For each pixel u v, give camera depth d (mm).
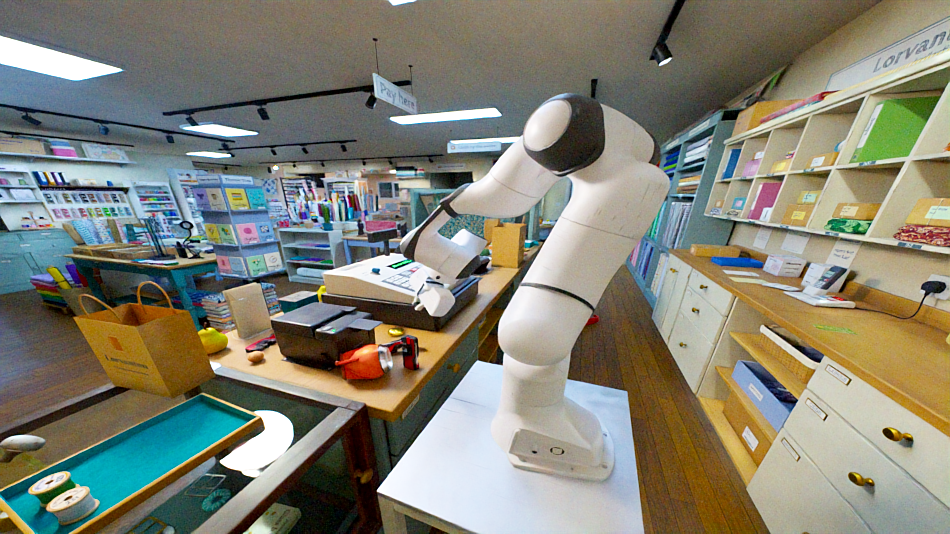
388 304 966
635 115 3380
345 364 701
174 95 2731
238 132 4168
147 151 6187
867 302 1222
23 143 3687
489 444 577
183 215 5414
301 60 2022
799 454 916
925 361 784
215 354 813
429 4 1429
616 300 3421
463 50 1879
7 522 524
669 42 1778
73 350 2297
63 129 4142
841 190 1167
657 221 3680
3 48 1798
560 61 2030
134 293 3057
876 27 1405
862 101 1129
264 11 1485
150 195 5020
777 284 1417
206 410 573
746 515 1116
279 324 754
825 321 1035
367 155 6742
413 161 7892
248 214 2111
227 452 915
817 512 828
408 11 1483
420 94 2693
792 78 1970
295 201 6894
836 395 826
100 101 2908
